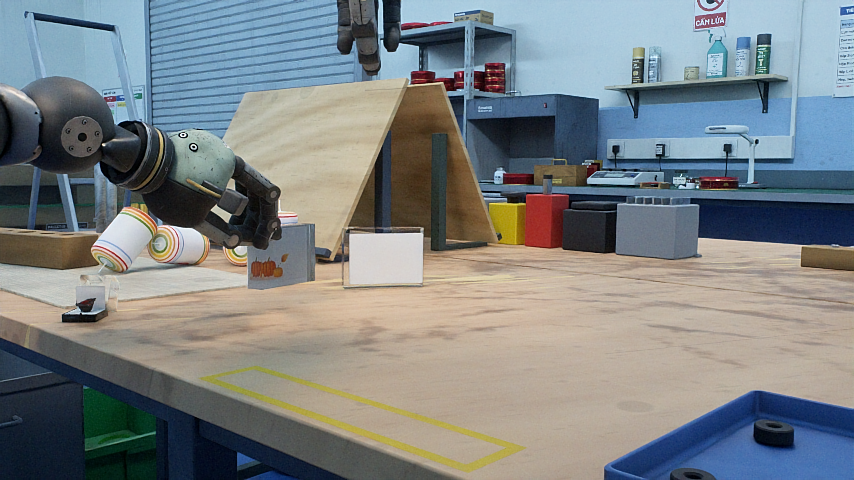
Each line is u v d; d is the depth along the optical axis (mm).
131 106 3804
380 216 1318
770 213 3984
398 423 468
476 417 481
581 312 834
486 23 4837
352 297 914
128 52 8362
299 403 506
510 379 568
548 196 1484
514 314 819
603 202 1448
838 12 3717
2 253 1161
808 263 1245
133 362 612
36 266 1127
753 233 4047
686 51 4228
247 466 2068
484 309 846
